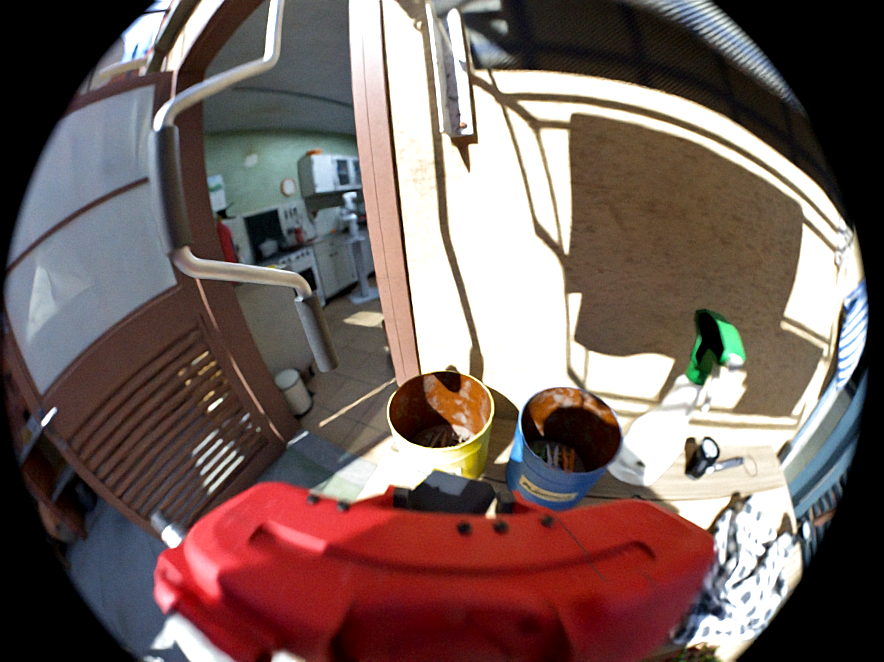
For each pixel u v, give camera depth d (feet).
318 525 0.235
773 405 0.463
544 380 1.142
